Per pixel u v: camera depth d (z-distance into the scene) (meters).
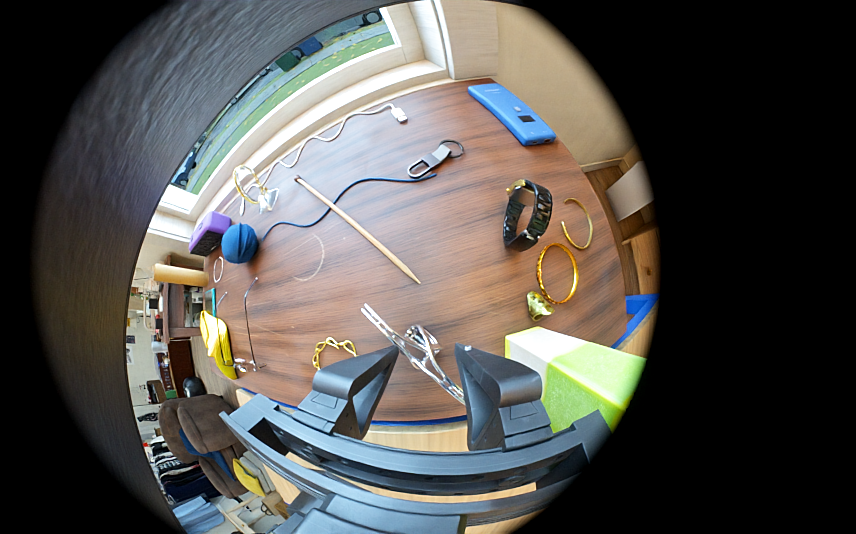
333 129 0.252
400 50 0.152
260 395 0.063
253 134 0.304
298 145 0.291
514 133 0.106
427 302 0.148
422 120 0.175
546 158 0.088
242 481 0.487
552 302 0.081
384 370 0.101
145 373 1.936
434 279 0.148
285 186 0.278
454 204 0.147
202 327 0.353
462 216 0.142
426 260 0.155
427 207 0.161
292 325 0.218
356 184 0.207
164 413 0.667
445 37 0.079
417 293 0.154
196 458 0.646
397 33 0.116
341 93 0.241
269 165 0.328
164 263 0.552
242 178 0.348
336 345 0.184
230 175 0.400
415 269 0.158
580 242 0.066
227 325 0.307
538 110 0.137
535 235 0.070
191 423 0.670
